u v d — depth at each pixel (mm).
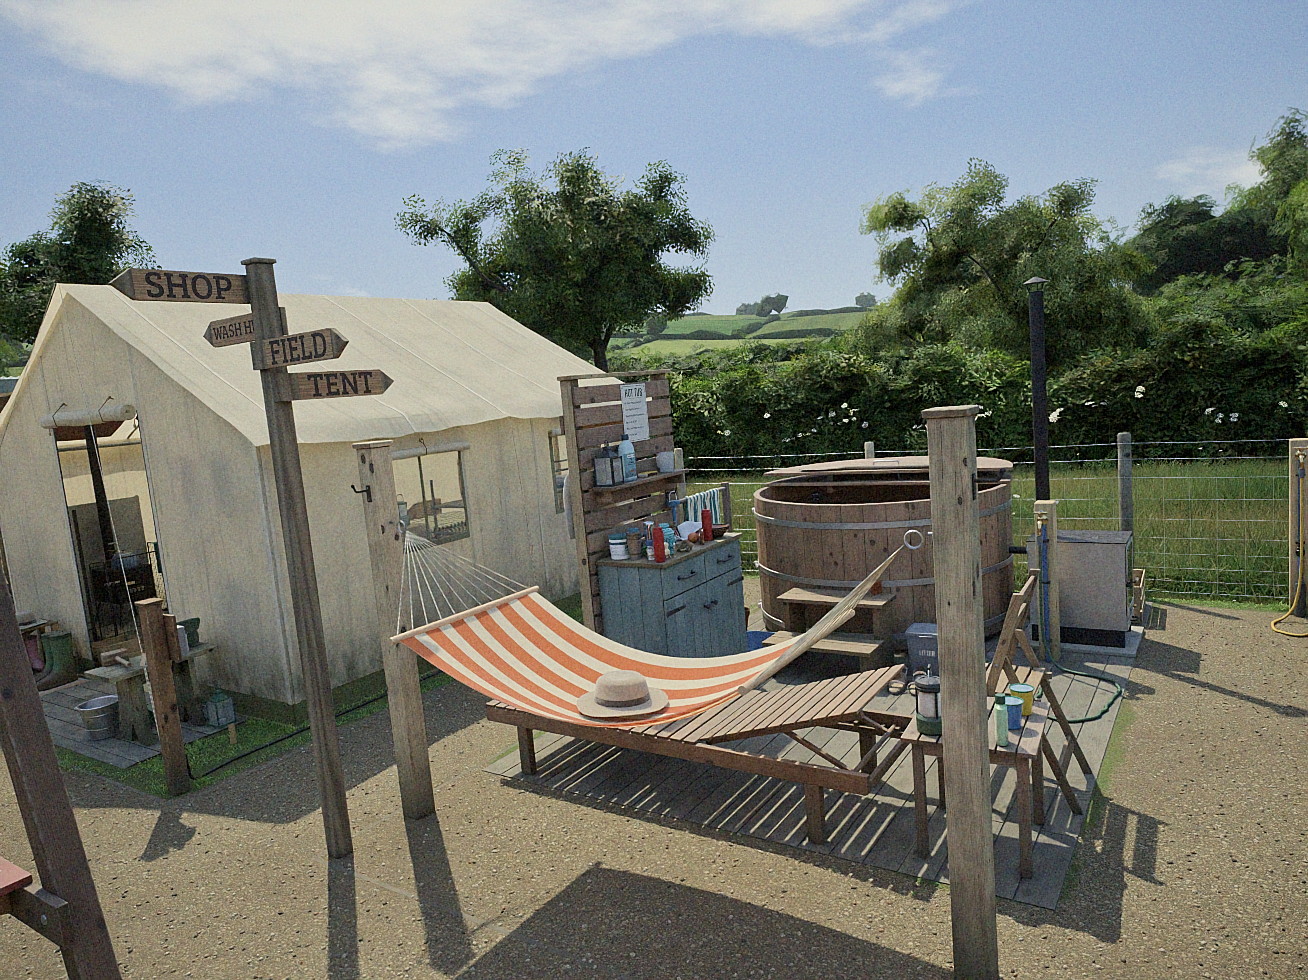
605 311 31558
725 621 4880
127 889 3397
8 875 1825
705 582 4713
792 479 6589
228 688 5349
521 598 3658
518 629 3494
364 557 5380
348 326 6851
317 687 3405
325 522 5161
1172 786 3471
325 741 3433
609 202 33305
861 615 5318
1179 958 2502
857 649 4842
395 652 3667
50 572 6555
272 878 3383
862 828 3354
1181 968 2461
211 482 5094
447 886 3217
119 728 5177
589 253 31127
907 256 15643
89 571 7289
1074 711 4262
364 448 3584
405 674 3698
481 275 34740
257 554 4946
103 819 4037
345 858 3486
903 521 5175
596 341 34269
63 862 1784
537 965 2724
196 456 5140
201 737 4962
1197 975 2429
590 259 30873
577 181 29762
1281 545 6079
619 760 4166
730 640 4927
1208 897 2763
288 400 3283
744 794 3714
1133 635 5231
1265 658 4745
